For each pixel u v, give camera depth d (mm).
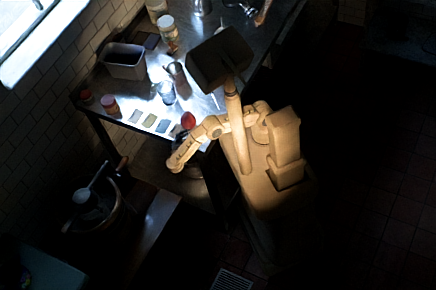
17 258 1954
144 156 3083
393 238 2793
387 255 2745
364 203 2934
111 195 2473
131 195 2635
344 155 3131
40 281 2015
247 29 2580
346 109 3325
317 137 3232
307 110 3362
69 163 2579
